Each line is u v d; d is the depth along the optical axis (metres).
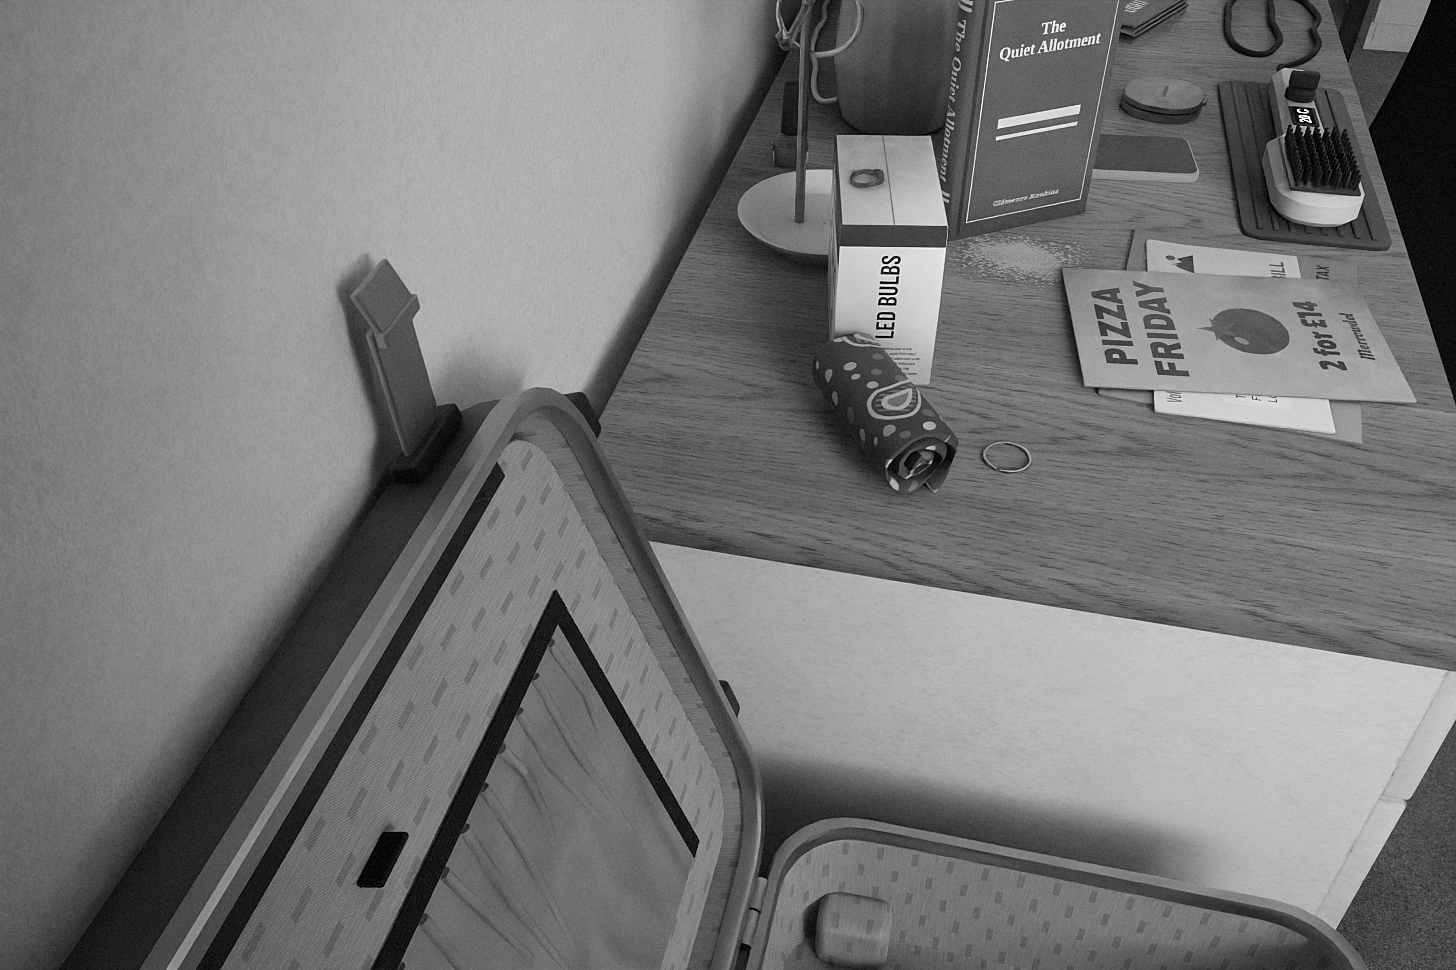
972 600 0.752
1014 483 0.772
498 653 0.585
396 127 0.552
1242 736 0.771
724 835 0.787
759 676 0.840
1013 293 0.934
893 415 0.748
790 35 0.844
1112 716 0.787
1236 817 0.819
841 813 0.915
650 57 0.906
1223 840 0.836
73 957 0.400
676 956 0.707
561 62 0.735
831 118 1.159
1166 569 0.715
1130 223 1.011
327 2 0.484
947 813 0.887
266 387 0.483
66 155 0.363
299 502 0.519
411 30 0.553
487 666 0.576
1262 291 0.922
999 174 0.966
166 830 0.432
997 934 0.837
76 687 0.402
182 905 0.395
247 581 0.490
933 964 0.854
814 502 0.759
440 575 0.550
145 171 0.397
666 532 0.758
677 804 0.726
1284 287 0.926
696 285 0.944
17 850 0.387
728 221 1.017
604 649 0.674
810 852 0.805
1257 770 0.787
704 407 0.831
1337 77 1.222
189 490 0.445
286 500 0.509
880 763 0.869
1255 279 0.934
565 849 0.614
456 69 0.602
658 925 0.690
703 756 0.769
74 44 0.360
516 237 0.708
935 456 0.760
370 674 0.470
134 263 0.398
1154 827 0.844
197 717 0.471
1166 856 0.861
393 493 0.563
